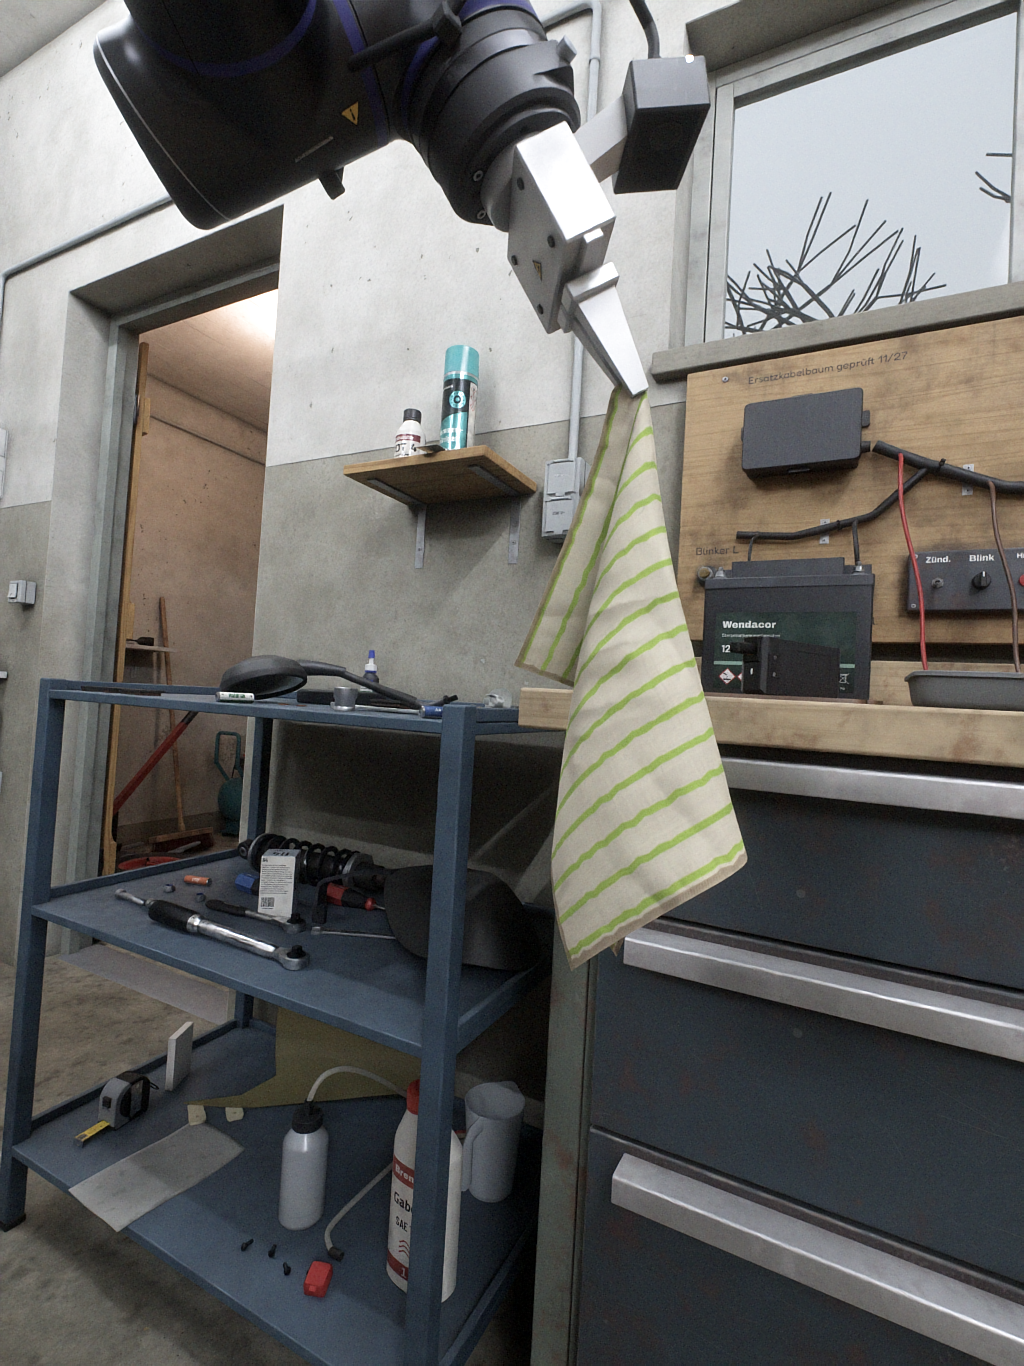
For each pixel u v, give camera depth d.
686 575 1.033
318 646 1.437
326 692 1.070
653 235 1.134
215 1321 0.888
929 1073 0.503
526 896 1.175
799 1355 0.533
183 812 3.577
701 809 0.334
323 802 1.405
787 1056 0.549
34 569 1.980
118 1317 0.886
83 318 2.017
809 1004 0.513
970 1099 0.491
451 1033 0.683
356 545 1.403
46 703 1.036
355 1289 0.806
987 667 0.853
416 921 0.886
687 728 0.346
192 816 3.628
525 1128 1.104
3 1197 1.014
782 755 0.564
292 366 1.521
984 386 0.866
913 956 0.512
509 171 0.387
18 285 2.116
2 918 1.953
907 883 0.517
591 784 0.366
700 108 0.387
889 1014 0.489
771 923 0.561
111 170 1.909
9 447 2.085
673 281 1.120
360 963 0.881
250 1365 0.834
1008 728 0.467
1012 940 0.485
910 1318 0.472
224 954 0.885
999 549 0.778
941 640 0.872
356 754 1.371
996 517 0.789
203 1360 0.837
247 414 3.729
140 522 3.304
